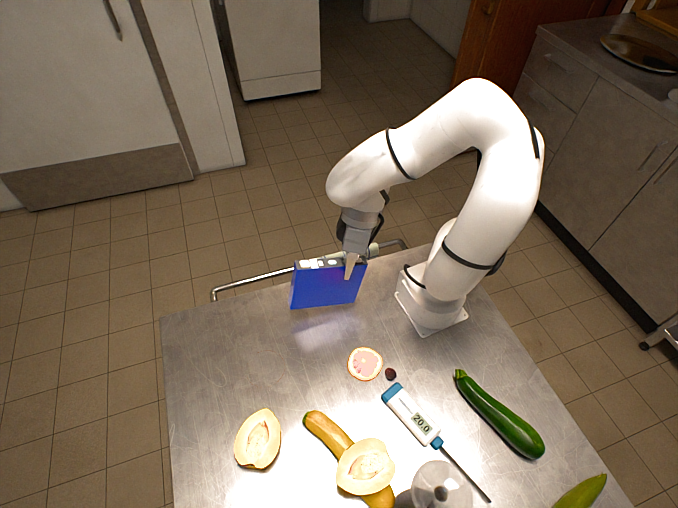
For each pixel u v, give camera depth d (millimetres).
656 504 1438
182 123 2215
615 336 1869
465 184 2530
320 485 666
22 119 1860
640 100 1574
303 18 2688
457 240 523
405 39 3877
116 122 2021
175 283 1980
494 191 456
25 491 1402
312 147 2726
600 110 1760
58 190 2194
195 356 803
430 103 3139
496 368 807
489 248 505
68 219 2231
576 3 2120
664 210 1607
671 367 1778
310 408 745
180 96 2100
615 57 1741
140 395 1626
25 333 1784
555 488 674
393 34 3942
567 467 695
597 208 1906
